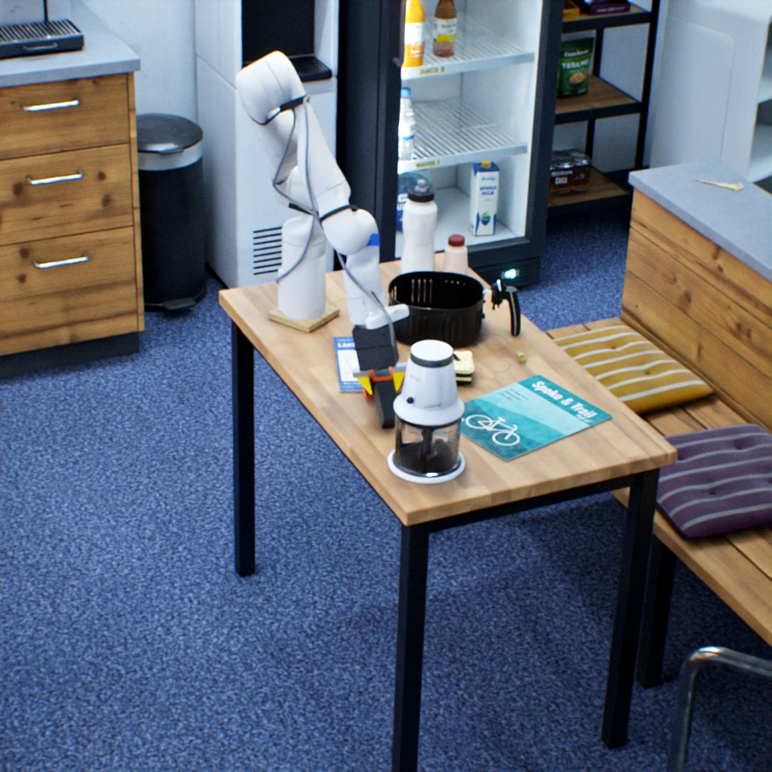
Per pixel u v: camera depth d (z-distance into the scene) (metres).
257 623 4.159
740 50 5.520
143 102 5.503
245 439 4.129
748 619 3.502
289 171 3.593
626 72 6.202
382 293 3.423
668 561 3.826
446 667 4.038
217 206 5.550
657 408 4.132
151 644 4.080
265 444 4.850
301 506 4.591
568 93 5.899
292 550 4.420
